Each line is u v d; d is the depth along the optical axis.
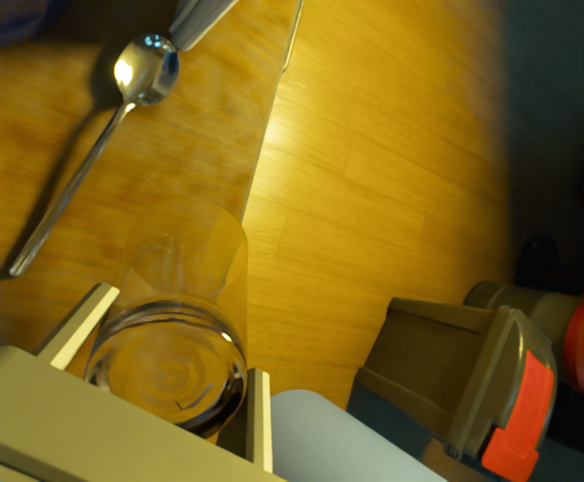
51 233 0.292
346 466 0.918
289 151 1.218
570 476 2.312
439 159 1.561
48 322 0.295
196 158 0.342
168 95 0.327
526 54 1.805
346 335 1.383
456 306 1.253
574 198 2.114
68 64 0.290
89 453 0.091
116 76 0.297
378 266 1.437
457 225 1.644
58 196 0.286
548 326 1.411
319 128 1.268
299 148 1.235
